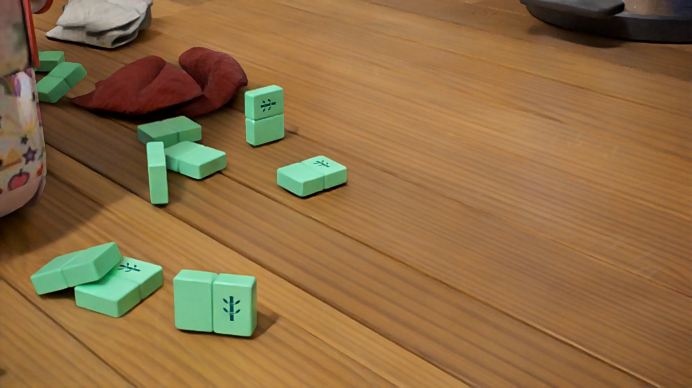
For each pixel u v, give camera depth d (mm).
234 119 707
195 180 603
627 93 771
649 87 786
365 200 579
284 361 423
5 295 472
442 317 458
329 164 597
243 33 929
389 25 962
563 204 577
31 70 497
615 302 473
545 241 532
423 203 576
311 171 587
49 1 531
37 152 511
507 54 871
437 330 447
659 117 720
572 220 556
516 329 449
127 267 478
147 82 725
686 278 495
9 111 488
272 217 555
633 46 899
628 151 657
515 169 626
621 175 619
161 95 696
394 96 760
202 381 409
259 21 972
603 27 921
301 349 432
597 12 854
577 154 651
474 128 695
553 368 420
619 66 841
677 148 663
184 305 435
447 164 632
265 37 916
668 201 583
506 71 824
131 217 553
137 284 463
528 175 617
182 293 434
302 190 575
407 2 1054
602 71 826
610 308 467
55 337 439
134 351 429
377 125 698
